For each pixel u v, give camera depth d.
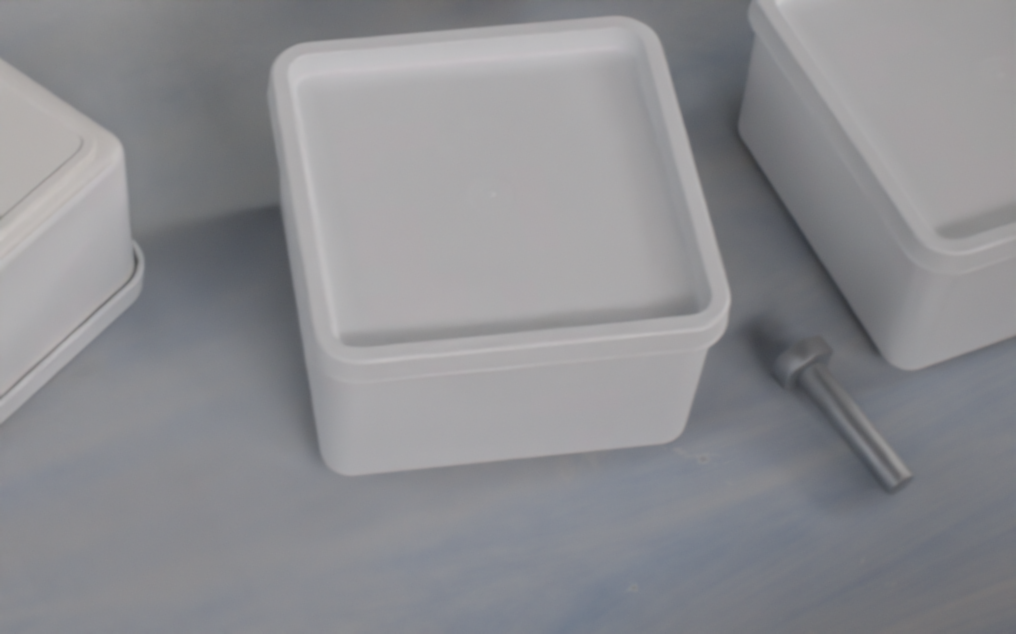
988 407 0.875
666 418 0.843
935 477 0.859
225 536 0.839
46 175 0.829
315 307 0.802
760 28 0.879
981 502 0.854
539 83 0.864
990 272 0.841
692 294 0.818
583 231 0.830
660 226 0.832
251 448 0.858
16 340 0.844
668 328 0.801
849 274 0.882
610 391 0.826
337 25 0.963
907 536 0.846
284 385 0.873
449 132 0.851
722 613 0.828
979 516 0.851
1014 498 0.855
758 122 0.911
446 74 0.866
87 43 0.955
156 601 0.825
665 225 0.833
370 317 0.810
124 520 0.842
